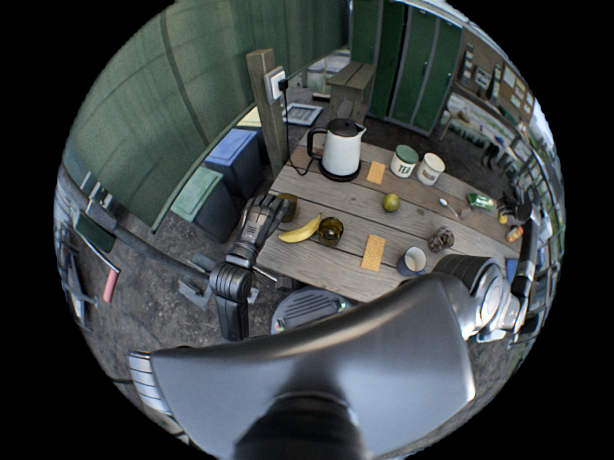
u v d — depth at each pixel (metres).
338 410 0.067
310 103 2.402
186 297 1.226
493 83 0.900
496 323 0.132
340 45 1.387
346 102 1.626
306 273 0.600
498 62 0.553
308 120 2.090
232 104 0.597
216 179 1.086
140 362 0.101
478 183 1.698
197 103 0.439
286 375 0.092
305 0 0.510
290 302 1.003
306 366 0.095
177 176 0.491
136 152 0.307
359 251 0.628
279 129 0.714
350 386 0.085
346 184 0.758
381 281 0.576
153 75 0.234
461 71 1.127
